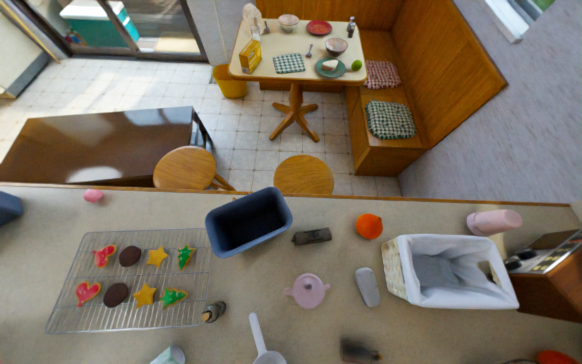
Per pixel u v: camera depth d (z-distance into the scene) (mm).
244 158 1787
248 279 544
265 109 2055
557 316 438
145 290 505
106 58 2348
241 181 1685
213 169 1018
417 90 1490
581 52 655
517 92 838
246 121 1978
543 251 515
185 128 1363
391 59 1744
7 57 1940
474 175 1021
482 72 980
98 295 519
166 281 537
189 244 581
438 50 1287
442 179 1234
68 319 495
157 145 1296
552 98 724
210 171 1009
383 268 564
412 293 417
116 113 1408
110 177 1187
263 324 500
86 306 508
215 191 656
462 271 516
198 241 585
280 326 499
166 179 986
